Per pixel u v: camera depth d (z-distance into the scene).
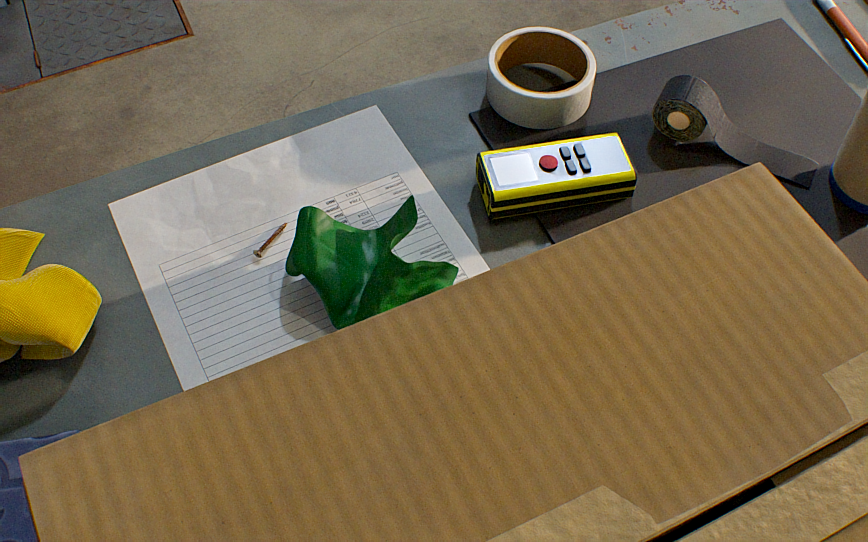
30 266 0.719
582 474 0.317
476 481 0.316
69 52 2.157
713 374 0.339
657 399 0.333
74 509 0.311
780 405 0.331
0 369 0.664
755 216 0.383
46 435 0.633
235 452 0.323
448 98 0.823
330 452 0.323
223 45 2.159
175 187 0.765
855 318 0.353
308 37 2.171
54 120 2.023
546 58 0.838
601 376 0.339
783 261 0.369
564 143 0.745
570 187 0.722
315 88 2.069
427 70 2.100
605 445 0.323
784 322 0.352
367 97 0.824
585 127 0.796
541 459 0.321
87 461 0.321
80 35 2.193
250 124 2.006
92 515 0.309
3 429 0.636
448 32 2.177
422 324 0.354
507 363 0.343
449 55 2.129
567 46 0.816
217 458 0.322
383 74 2.094
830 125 0.798
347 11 2.225
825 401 0.332
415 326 0.353
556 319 0.354
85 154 1.961
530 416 0.330
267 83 2.081
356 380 0.340
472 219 0.742
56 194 0.762
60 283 0.649
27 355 0.668
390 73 2.095
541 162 0.730
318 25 2.196
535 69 0.844
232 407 0.334
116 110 2.038
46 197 0.760
